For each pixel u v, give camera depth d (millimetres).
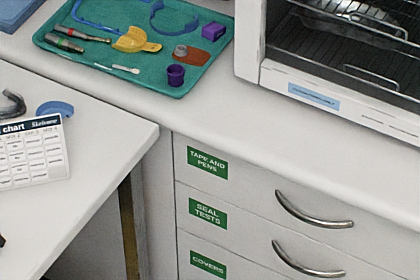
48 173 1739
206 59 1954
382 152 1792
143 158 2000
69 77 1933
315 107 1869
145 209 2112
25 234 1671
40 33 1985
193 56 1960
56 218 1694
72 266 2434
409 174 1756
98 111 1865
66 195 1728
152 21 2032
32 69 1965
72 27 2021
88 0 2079
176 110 1865
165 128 1874
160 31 2011
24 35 2012
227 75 1928
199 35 2002
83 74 1933
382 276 1855
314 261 1931
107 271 2362
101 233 2265
